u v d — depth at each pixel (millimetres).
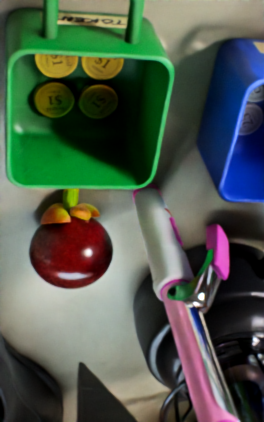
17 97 389
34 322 529
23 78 382
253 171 425
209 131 404
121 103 404
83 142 406
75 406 617
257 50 373
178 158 444
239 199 397
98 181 374
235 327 454
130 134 415
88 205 443
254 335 454
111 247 434
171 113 419
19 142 395
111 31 340
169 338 469
